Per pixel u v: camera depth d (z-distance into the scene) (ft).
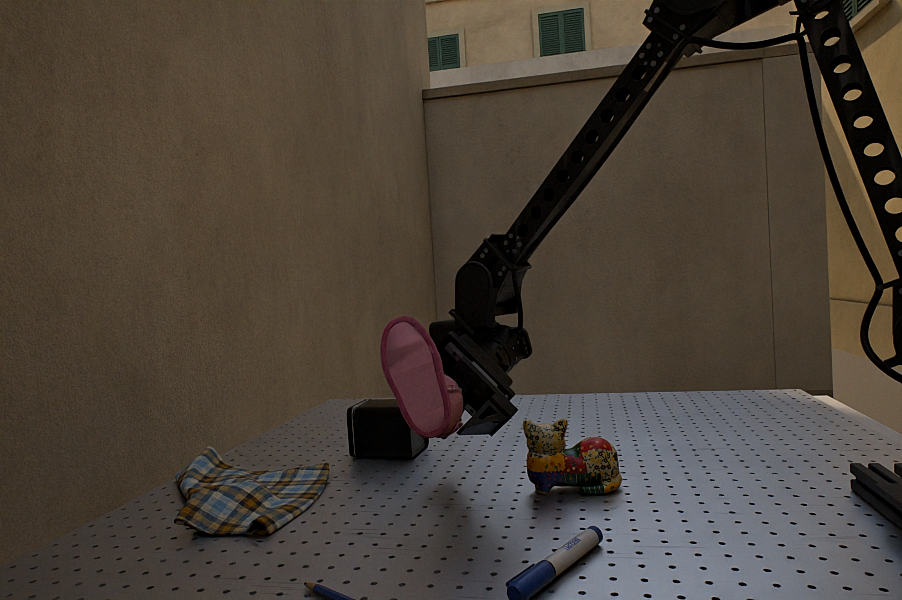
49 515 2.869
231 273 4.477
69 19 3.141
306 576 1.829
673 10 1.988
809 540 1.859
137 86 3.609
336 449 3.219
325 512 2.335
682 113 9.763
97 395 3.189
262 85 5.079
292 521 2.266
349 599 1.632
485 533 2.055
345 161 6.835
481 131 10.415
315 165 6.035
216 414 4.204
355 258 6.980
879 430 2.989
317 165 6.083
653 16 2.048
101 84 3.332
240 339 4.548
